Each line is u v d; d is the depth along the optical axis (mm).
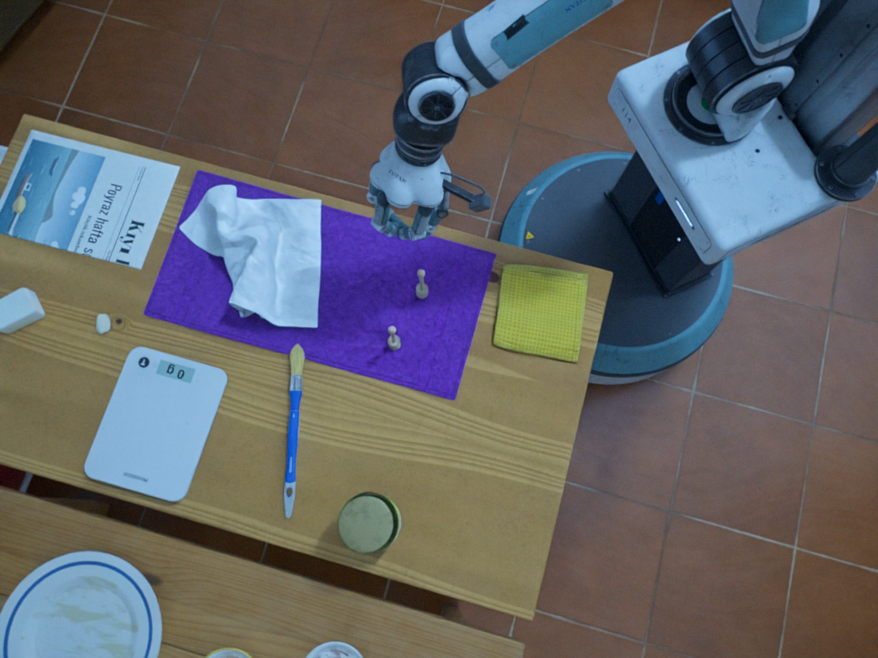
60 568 1125
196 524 1874
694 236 1102
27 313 1191
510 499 1162
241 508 1152
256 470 1167
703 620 1835
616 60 2232
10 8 2058
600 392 1975
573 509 1897
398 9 2266
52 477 1160
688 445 1943
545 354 1211
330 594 1141
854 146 1008
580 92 2203
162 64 2205
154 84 2188
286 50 2224
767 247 2087
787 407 1973
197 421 1167
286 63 2213
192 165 1298
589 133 2169
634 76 1112
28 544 1153
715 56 967
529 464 1176
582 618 1832
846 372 2000
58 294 1235
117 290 1238
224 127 2156
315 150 2142
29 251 1253
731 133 1061
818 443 1950
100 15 2244
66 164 1294
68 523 1162
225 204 1198
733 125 1050
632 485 1915
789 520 1899
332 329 1223
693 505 1905
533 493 1165
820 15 972
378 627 1130
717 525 1893
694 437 1949
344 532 1005
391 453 1177
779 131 1092
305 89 2192
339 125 2163
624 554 1872
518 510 1158
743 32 913
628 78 1112
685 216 1101
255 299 1171
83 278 1243
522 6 725
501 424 1191
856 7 918
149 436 1160
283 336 1218
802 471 1931
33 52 2208
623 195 1764
